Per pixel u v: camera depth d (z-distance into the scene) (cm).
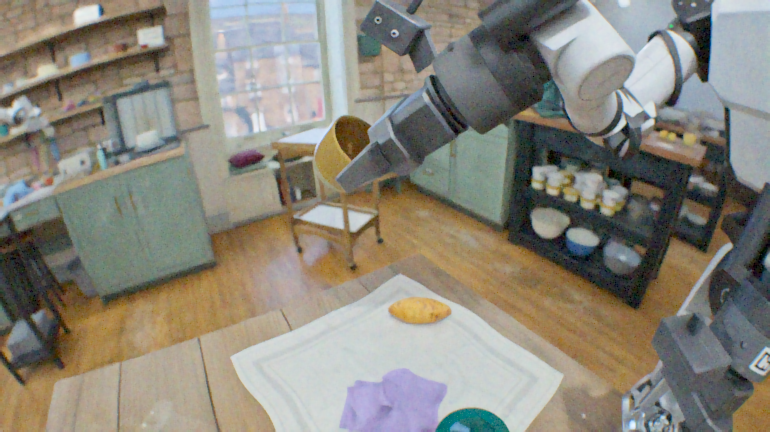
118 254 164.6
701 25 28.6
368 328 56.4
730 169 27.6
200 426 36.4
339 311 60.5
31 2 107.6
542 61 22.3
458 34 335.2
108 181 148.4
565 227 202.6
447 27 324.3
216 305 175.8
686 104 403.0
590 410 36.4
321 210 235.8
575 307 161.6
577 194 177.6
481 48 23.0
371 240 242.2
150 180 165.1
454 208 285.1
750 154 22.8
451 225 258.4
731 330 16.9
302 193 314.8
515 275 194.0
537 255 212.3
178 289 188.3
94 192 144.9
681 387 16.6
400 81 319.0
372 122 312.7
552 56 21.1
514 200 216.7
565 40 19.8
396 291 65.8
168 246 184.4
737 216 29.2
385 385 41.7
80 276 162.4
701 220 215.0
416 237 243.6
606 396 37.8
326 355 50.7
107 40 160.2
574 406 37.7
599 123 34.1
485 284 188.4
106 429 31.6
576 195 177.9
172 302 175.9
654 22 399.1
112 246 160.7
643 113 35.0
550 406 38.6
